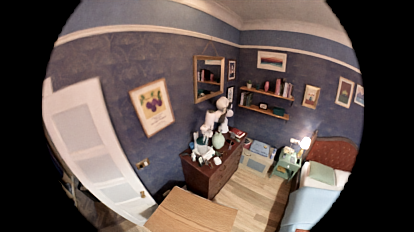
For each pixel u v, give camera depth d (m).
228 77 1.820
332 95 1.050
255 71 1.889
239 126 2.488
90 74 0.507
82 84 0.372
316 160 1.326
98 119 0.475
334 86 0.991
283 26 1.254
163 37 0.847
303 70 1.318
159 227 0.645
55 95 0.262
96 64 0.522
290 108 1.642
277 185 1.640
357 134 0.672
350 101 0.780
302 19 0.895
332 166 1.060
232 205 1.441
